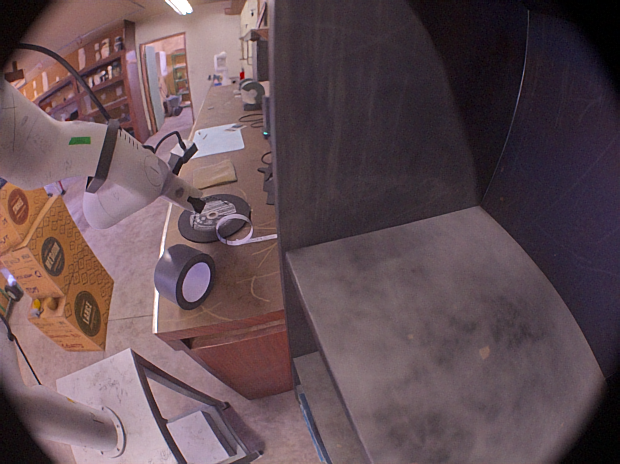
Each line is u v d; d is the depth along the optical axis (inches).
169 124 179.14
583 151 4.61
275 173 7.14
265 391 35.30
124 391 11.73
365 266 8.79
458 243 9.81
